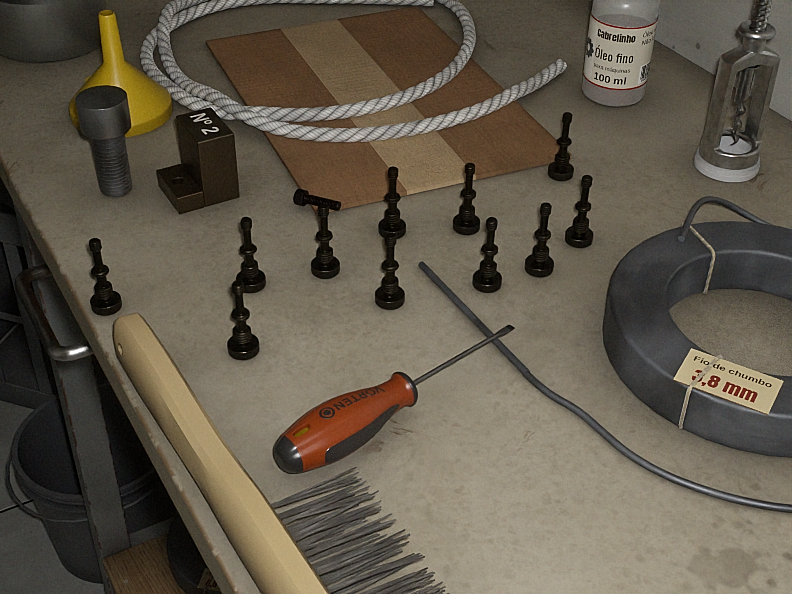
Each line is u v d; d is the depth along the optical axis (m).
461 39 0.874
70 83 0.809
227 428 0.536
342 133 0.734
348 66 0.827
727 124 0.774
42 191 0.696
